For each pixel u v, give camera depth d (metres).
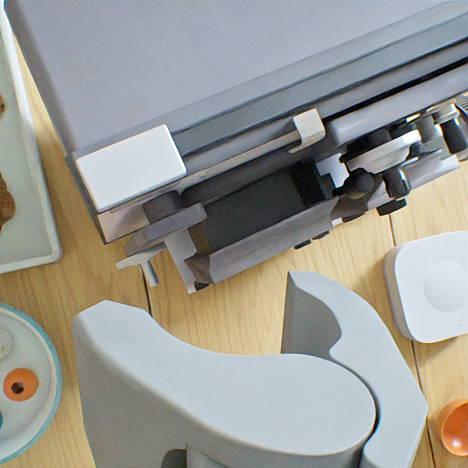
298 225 0.324
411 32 0.258
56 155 0.458
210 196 0.296
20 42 0.235
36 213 0.448
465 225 0.535
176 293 0.476
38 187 0.430
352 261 0.510
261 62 0.250
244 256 0.325
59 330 0.456
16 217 0.445
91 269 0.462
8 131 0.445
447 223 0.531
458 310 0.503
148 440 0.165
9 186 0.445
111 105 0.236
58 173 0.458
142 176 0.223
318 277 0.236
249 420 0.146
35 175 0.430
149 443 0.165
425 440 0.522
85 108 0.234
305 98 0.243
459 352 0.531
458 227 0.533
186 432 0.150
